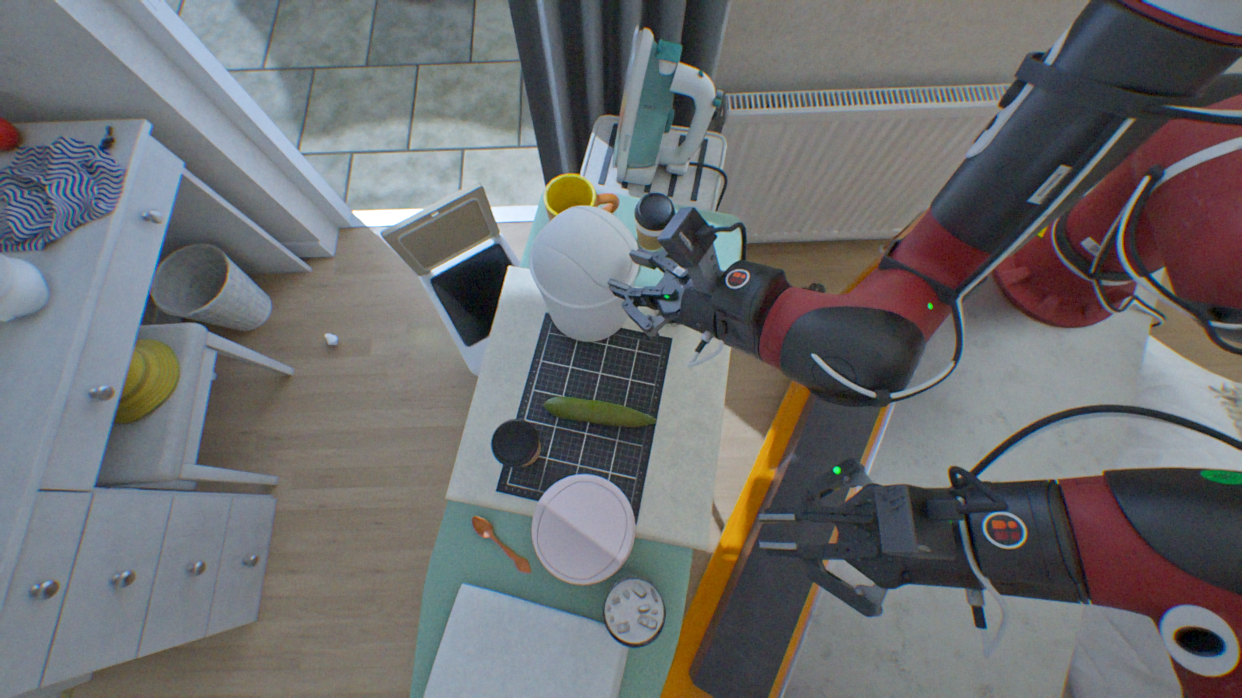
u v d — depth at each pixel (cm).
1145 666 101.8
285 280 189.0
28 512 93.5
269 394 175.5
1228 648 29.1
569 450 78.7
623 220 91.5
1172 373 108.5
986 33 108.6
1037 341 80.4
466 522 76.0
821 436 142.9
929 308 47.3
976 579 36.7
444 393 174.5
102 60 109.5
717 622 130.6
